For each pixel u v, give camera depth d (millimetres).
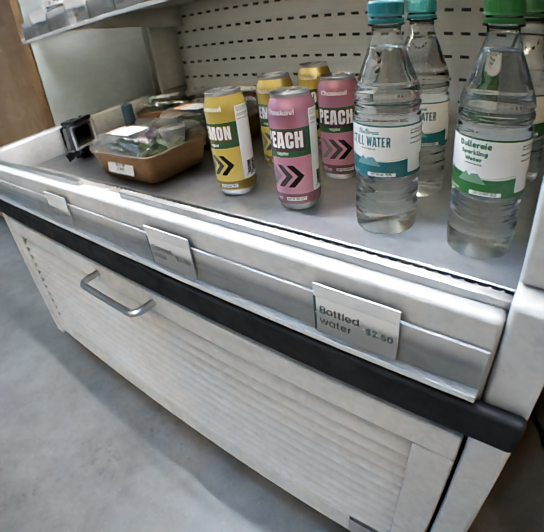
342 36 761
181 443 763
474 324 240
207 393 572
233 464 714
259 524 614
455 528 361
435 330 262
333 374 337
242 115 483
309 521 609
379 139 355
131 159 591
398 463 366
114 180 661
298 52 840
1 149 774
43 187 585
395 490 398
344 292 292
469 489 319
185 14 969
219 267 380
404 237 401
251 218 477
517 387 240
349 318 300
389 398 307
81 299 760
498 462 282
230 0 869
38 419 841
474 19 598
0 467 739
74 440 788
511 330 225
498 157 297
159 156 584
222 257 374
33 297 1263
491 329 233
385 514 445
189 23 977
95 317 747
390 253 381
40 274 871
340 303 298
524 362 228
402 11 310
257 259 343
